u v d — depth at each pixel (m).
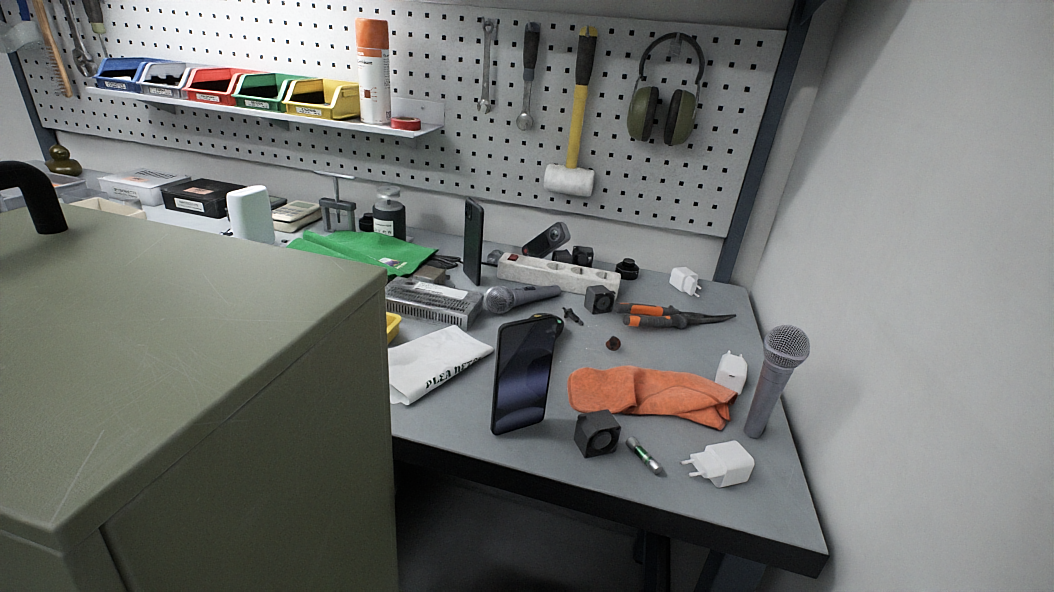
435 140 1.144
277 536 0.260
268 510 0.248
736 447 0.593
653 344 0.853
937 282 0.466
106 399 0.197
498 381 0.590
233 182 1.389
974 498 0.371
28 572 0.167
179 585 0.200
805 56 0.917
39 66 1.358
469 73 1.060
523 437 0.634
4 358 0.214
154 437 0.182
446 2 1.042
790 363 0.594
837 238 0.710
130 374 0.211
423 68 1.081
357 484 0.342
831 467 0.595
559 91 1.027
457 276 1.025
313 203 1.248
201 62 1.220
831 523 0.569
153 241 0.329
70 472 0.166
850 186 0.702
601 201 1.102
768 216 1.052
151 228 0.347
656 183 1.054
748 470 0.580
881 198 0.605
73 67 1.329
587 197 1.106
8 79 1.448
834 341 0.654
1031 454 0.331
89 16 1.203
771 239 1.040
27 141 1.533
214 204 1.178
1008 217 0.394
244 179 1.375
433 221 1.272
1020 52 0.417
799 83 0.937
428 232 1.228
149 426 0.186
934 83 0.539
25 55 1.354
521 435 0.636
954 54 0.513
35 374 0.207
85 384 0.204
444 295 0.882
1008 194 0.399
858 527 0.514
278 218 1.143
